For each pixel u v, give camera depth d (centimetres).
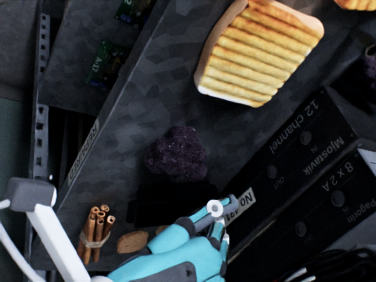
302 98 45.9
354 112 42.9
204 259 21.4
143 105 40.9
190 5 33.5
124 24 78.0
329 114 42.5
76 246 59.3
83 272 18.8
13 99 139.7
